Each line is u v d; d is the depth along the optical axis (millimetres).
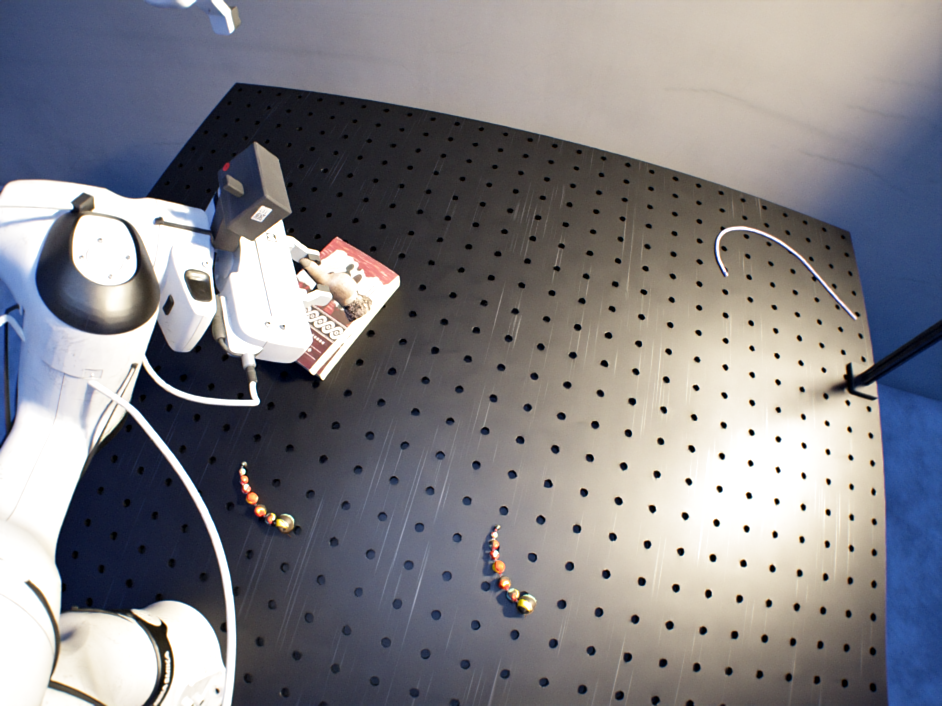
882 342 1403
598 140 1103
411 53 1014
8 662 144
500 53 969
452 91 1082
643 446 713
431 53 1004
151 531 621
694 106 954
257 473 669
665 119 1003
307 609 594
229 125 978
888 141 849
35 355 289
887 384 1590
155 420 692
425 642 585
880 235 1061
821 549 647
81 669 285
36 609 166
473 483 680
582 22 864
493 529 653
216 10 308
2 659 142
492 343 776
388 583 616
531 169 948
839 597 613
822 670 566
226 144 951
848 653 576
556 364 765
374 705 546
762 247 900
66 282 271
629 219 905
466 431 712
